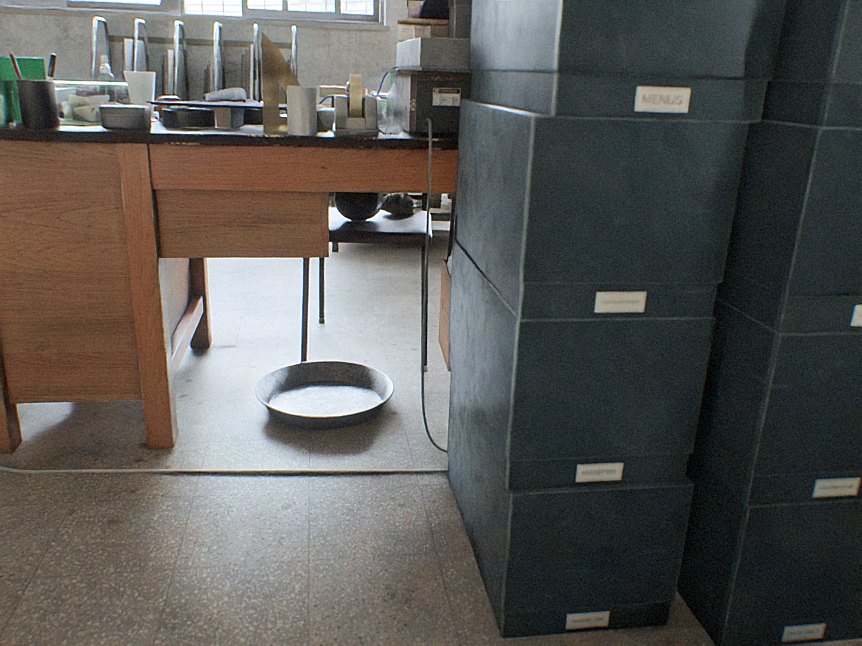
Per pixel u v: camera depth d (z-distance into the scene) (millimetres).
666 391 1134
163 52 4770
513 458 1133
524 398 1101
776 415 1085
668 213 1036
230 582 1354
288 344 2516
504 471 1171
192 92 4874
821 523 1169
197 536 1482
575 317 1073
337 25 4849
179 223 1669
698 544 1287
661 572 1242
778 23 970
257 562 1411
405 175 1687
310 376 2218
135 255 1649
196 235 1683
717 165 1023
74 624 1240
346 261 3616
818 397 1086
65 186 1604
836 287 1030
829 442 1116
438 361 2418
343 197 2211
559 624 1251
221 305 2892
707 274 1076
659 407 1141
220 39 4746
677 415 1151
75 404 2024
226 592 1328
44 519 1518
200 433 1892
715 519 1231
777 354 1051
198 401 2070
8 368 1716
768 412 1081
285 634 1236
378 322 2767
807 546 1180
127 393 1779
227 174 1627
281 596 1324
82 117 1708
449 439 1685
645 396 1131
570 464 1156
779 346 1047
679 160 1013
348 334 2631
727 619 1205
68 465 1721
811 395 1083
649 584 1247
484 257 1287
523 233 1024
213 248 1699
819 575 1205
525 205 1012
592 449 1149
